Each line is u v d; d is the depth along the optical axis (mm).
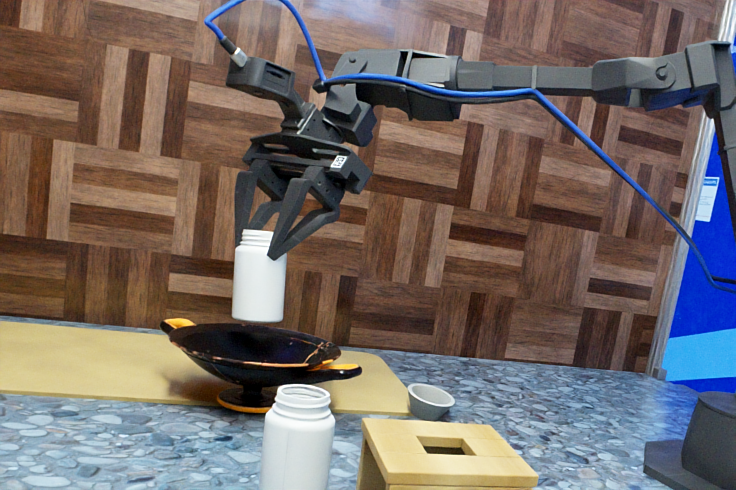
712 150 2318
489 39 980
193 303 918
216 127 873
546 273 1111
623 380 1141
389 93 688
